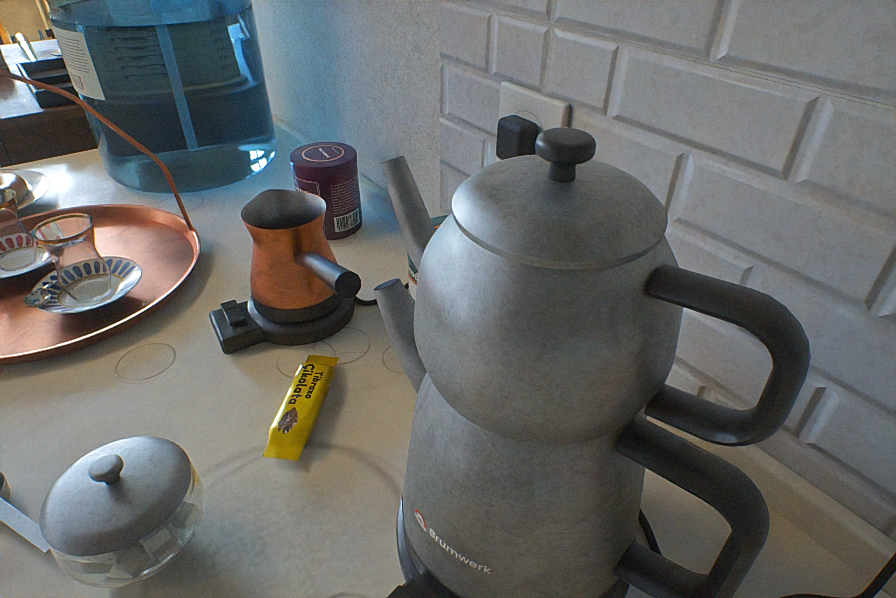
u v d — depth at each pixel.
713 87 0.384
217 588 0.393
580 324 0.232
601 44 0.443
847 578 0.404
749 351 0.433
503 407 0.254
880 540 0.391
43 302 0.615
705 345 0.464
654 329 0.244
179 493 0.383
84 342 0.584
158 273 0.696
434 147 0.689
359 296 0.668
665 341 0.252
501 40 0.528
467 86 0.590
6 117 0.993
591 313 0.232
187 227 0.762
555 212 0.236
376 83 0.746
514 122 0.511
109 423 0.510
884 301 0.346
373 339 0.606
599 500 0.296
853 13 0.309
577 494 0.289
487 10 0.529
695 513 0.444
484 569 0.320
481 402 0.258
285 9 0.888
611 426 0.267
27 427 0.505
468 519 0.308
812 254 0.371
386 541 0.423
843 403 0.389
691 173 0.420
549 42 0.484
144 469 0.389
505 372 0.244
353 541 0.422
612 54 0.438
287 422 0.486
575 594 0.330
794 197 0.367
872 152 0.324
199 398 0.535
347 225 0.765
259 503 0.447
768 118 0.363
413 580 0.379
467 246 0.250
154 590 0.392
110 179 0.913
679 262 0.456
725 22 0.364
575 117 0.489
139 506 0.368
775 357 0.216
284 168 0.955
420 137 0.707
